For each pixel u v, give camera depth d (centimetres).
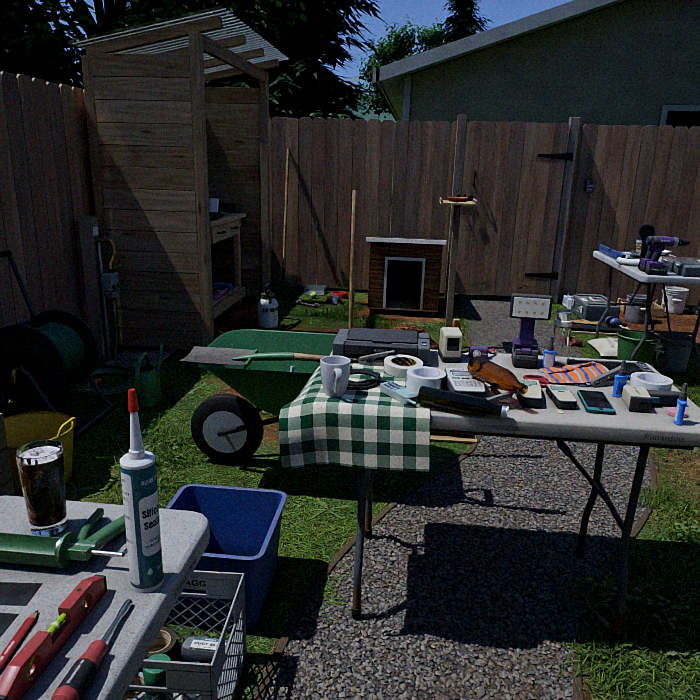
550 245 638.2
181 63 393.7
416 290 661.8
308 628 191.6
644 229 410.0
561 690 171.5
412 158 638.0
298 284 688.9
